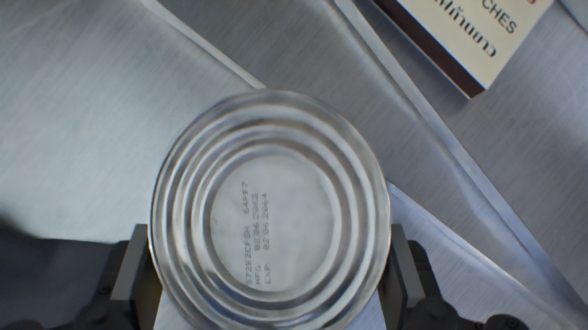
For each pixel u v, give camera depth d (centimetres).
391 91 26.4
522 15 24.5
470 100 26.8
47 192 25.1
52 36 24.7
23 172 24.9
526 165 27.3
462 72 25.0
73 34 24.8
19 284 24.0
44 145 24.9
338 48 26.0
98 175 25.3
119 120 25.2
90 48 24.9
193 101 25.5
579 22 27.0
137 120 25.3
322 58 26.0
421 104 25.6
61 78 24.9
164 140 25.5
